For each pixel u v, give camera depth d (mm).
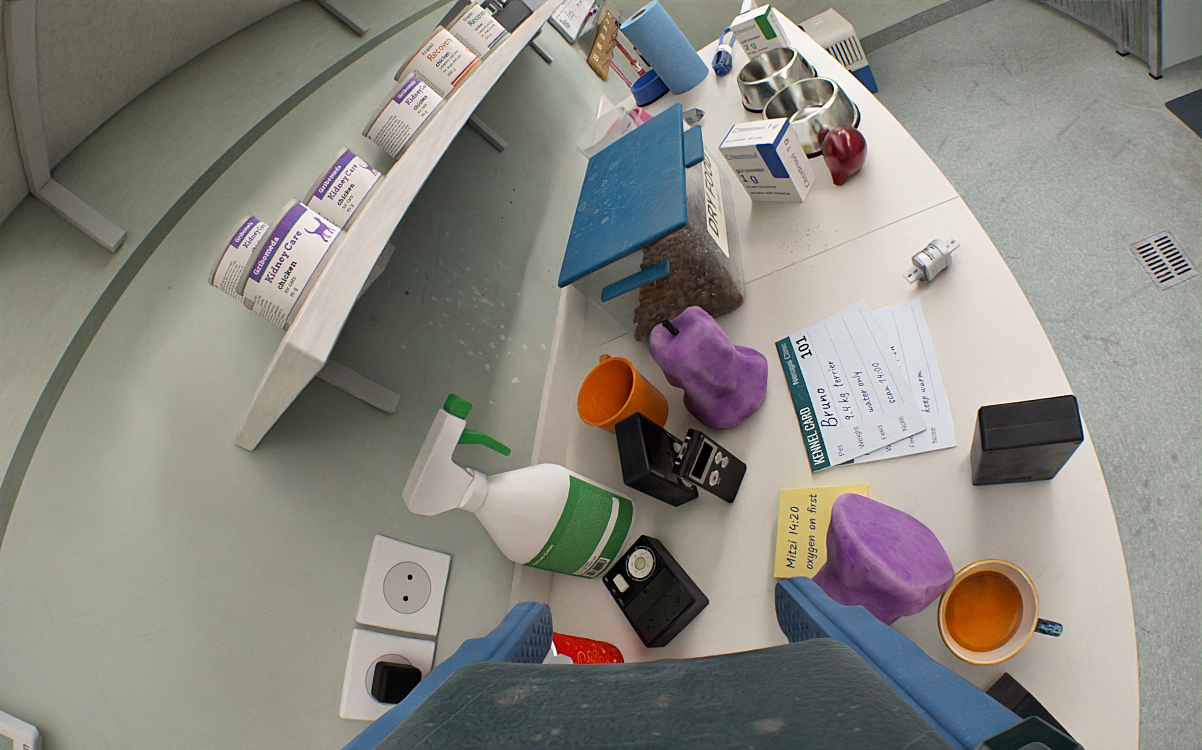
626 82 1251
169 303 255
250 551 259
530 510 348
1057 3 867
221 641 212
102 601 153
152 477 215
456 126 234
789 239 476
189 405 254
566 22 1134
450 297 508
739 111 687
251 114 342
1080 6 814
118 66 179
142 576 185
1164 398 473
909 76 1504
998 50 1156
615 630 383
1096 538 151
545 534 356
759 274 484
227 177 314
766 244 498
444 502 313
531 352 591
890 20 1579
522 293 614
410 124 274
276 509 288
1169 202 518
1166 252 522
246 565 252
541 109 834
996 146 1072
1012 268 922
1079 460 181
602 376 494
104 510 177
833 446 330
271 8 357
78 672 115
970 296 293
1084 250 747
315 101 412
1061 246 810
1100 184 730
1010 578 172
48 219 167
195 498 238
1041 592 166
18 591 100
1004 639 157
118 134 221
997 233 991
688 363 358
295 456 315
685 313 380
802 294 429
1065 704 114
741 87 634
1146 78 567
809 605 94
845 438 325
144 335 233
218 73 311
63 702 94
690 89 870
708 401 389
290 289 189
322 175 228
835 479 319
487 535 444
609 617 395
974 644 169
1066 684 121
